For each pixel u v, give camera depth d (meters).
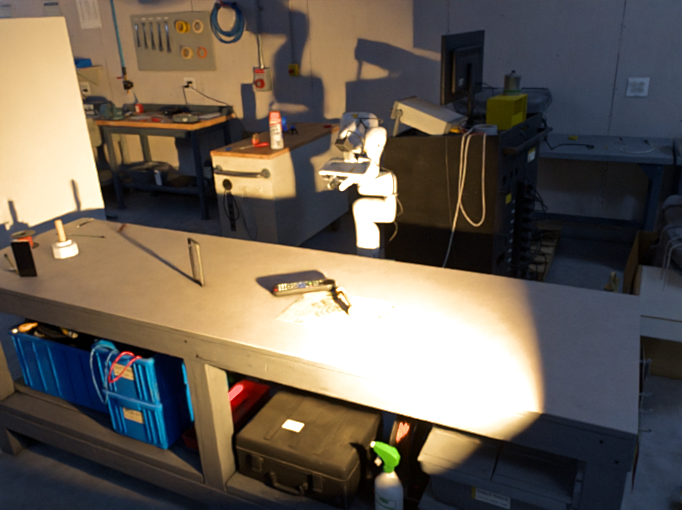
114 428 2.227
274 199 3.983
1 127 2.635
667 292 2.671
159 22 5.614
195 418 1.922
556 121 4.414
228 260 2.272
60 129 2.914
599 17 4.049
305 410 2.056
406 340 1.660
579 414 1.327
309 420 2.001
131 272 2.207
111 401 2.180
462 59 2.996
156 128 5.366
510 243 3.126
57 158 2.919
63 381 2.412
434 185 2.953
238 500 1.975
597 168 4.407
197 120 5.294
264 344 1.676
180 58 5.676
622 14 3.984
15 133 2.699
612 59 4.106
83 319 1.992
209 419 1.892
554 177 4.568
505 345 1.611
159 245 2.461
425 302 1.869
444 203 2.956
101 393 2.323
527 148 3.076
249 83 5.464
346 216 5.437
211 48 5.482
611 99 4.199
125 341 1.934
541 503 1.449
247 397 2.422
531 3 4.201
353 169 1.831
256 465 1.930
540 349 1.584
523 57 4.353
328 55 5.021
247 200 4.053
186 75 5.743
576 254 4.369
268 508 1.924
